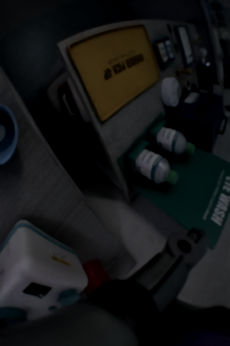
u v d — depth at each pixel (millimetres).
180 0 363
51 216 216
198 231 55
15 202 169
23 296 118
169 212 341
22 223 159
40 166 179
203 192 315
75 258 227
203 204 296
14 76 642
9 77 620
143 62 340
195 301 217
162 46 335
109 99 329
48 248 173
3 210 159
